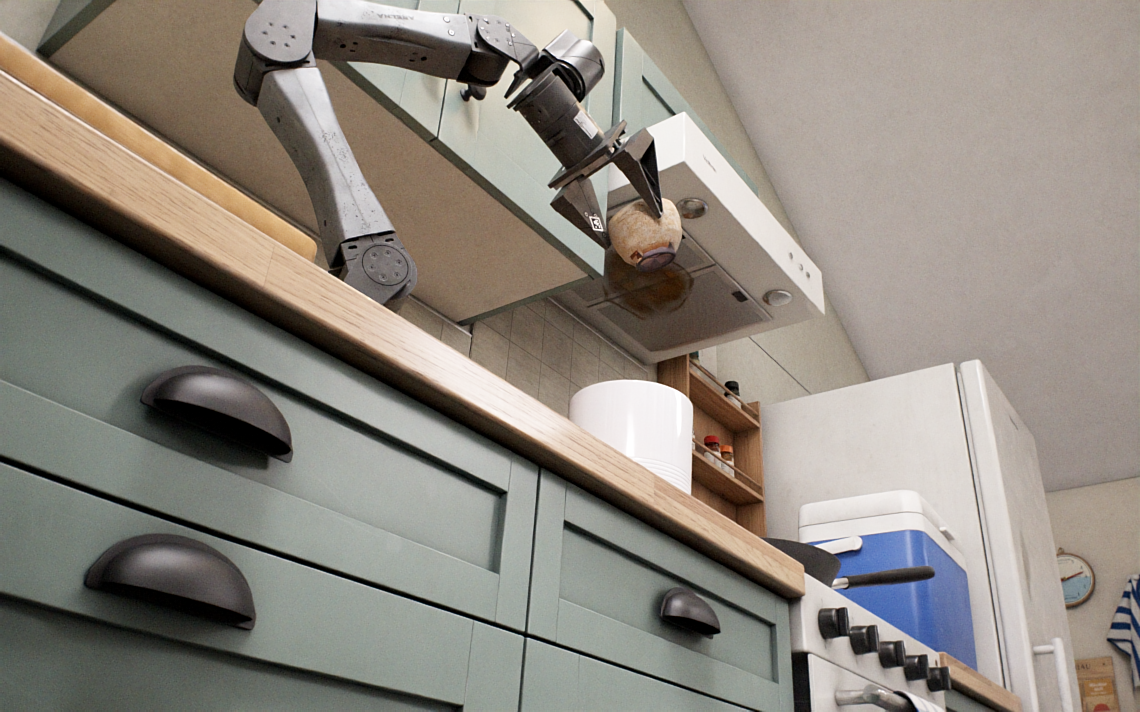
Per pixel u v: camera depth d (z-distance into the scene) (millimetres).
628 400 1038
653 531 932
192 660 514
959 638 1843
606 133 1118
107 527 487
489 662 693
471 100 1357
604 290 1946
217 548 536
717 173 1700
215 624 523
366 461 655
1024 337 3428
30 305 490
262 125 1263
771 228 1864
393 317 670
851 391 2472
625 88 1798
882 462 2335
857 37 2982
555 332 1949
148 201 531
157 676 495
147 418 529
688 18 3096
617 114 1757
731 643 1021
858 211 3335
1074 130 2941
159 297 547
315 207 909
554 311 1967
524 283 1572
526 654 730
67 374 498
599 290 1948
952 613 1839
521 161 1440
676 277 1889
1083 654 3468
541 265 1522
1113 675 3368
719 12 3070
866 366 3719
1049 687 2036
